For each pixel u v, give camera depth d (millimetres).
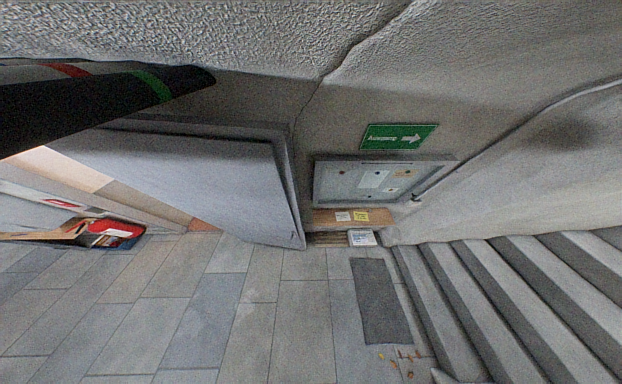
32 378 1087
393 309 1390
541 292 1086
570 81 390
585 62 315
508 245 1265
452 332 1171
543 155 585
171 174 489
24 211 1023
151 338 1242
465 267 1382
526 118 527
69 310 1371
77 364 1136
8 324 1298
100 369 1120
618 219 911
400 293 1488
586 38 239
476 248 1358
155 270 1626
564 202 667
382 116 510
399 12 182
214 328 1290
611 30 219
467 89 423
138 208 1456
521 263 1188
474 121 531
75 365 1133
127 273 1602
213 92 425
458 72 351
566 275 1057
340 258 1736
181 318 1338
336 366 1139
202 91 420
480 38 238
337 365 1143
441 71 348
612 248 1046
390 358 1171
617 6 171
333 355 1180
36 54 288
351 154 675
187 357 1167
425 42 246
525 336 1009
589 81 389
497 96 448
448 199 993
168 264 1673
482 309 1156
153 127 321
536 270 1109
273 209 634
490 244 1388
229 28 215
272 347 1210
